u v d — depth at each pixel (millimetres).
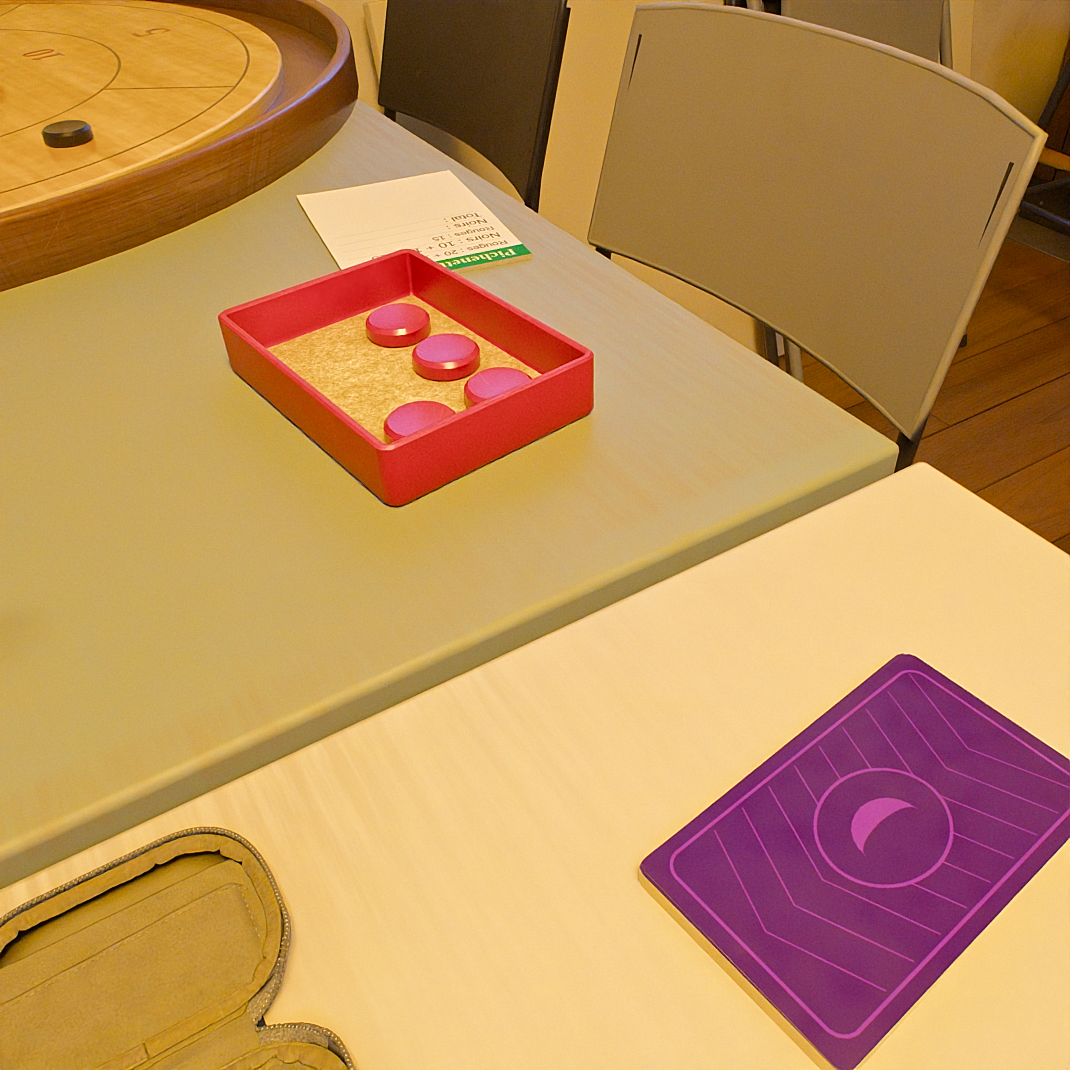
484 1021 241
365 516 391
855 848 267
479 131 1103
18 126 703
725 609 347
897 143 660
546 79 931
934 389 645
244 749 310
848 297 714
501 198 638
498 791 292
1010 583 354
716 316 1796
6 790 296
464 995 246
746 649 332
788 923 251
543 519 387
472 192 647
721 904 256
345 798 291
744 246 796
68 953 252
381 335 477
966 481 1606
